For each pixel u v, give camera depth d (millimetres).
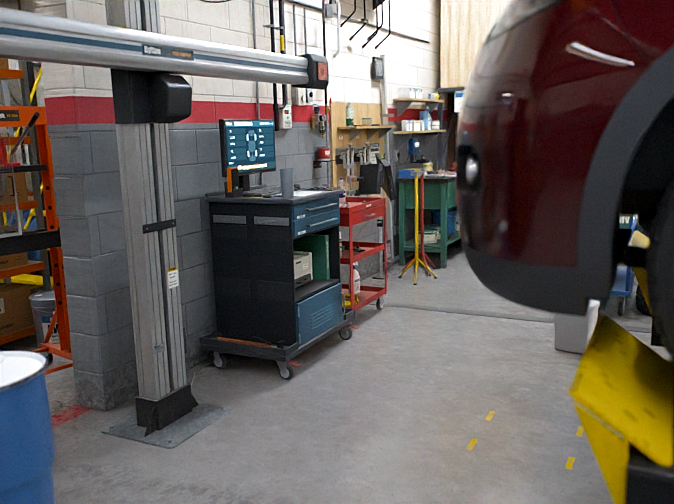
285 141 4878
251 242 3879
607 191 1345
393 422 3228
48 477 2112
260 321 3950
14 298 4504
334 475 2751
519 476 2704
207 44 3149
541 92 1381
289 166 4949
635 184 1755
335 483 2689
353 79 5827
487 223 1558
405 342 4420
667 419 1438
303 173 5141
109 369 3461
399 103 6673
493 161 1500
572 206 1395
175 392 3277
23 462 1985
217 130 4151
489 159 1513
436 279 6209
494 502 2523
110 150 3378
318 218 3990
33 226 6187
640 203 1767
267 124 4255
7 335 4439
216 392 3663
